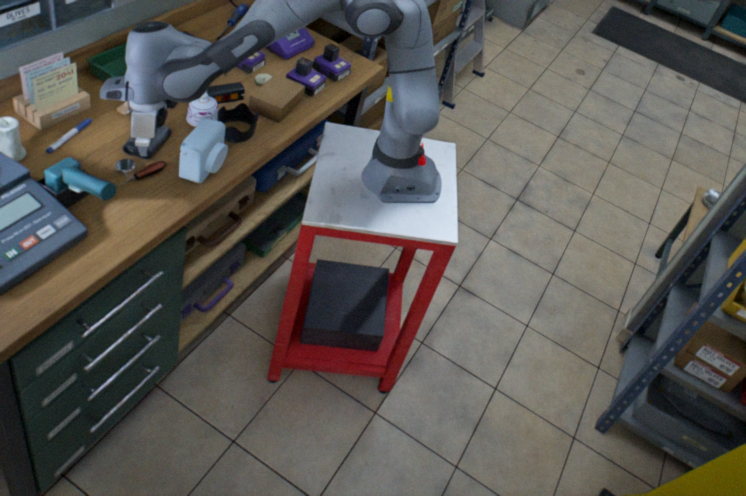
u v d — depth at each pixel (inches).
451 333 93.55
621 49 179.72
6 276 48.98
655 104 160.34
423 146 69.24
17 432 54.89
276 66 80.50
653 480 83.65
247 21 51.18
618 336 99.66
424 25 57.06
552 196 123.06
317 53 84.98
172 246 61.63
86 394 61.22
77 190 55.14
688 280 89.66
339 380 83.76
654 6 210.39
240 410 77.71
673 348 79.88
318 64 81.28
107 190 53.37
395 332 85.67
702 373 76.56
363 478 75.12
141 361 68.00
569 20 186.12
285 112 72.63
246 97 74.39
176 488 69.64
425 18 57.00
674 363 77.74
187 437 73.90
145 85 53.25
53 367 54.11
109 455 70.54
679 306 85.67
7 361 48.95
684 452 82.69
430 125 60.10
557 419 87.04
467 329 94.77
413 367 87.82
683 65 181.13
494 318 97.51
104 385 60.01
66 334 53.34
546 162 130.91
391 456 77.86
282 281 93.39
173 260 63.18
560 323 99.84
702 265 87.58
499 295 101.19
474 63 149.11
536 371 92.08
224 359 82.17
